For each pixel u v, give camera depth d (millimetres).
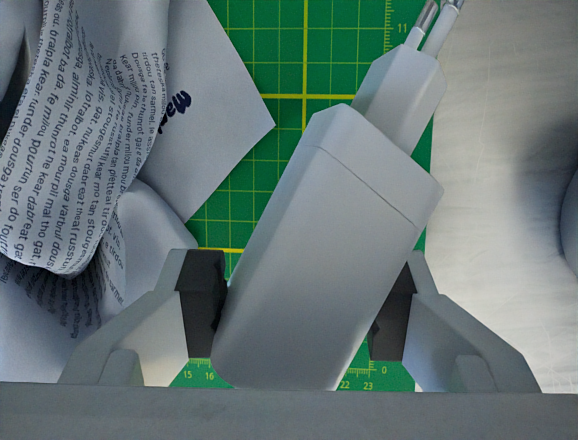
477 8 149
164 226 155
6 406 62
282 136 159
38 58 121
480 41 150
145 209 153
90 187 136
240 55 156
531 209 158
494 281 164
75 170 133
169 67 157
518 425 58
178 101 160
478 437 56
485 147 156
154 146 163
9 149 118
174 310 96
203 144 158
